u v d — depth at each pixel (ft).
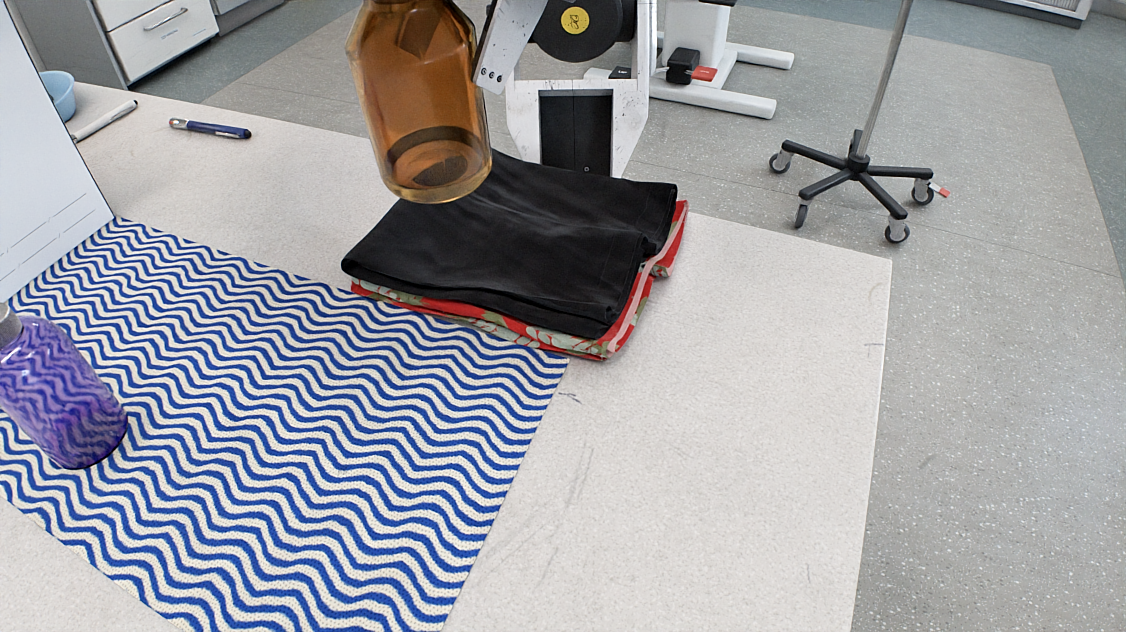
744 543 1.302
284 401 1.578
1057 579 3.712
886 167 6.283
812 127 7.582
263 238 2.046
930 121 7.697
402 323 1.760
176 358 1.684
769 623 1.187
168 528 1.335
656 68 7.624
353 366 1.654
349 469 1.439
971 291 5.559
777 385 1.587
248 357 1.683
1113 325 5.223
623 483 1.406
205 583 1.250
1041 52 9.337
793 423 1.506
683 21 7.868
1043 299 5.469
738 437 1.483
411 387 1.601
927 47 9.309
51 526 1.330
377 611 1.214
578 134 2.471
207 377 1.636
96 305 1.839
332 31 10.043
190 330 1.757
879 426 4.591
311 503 1.379
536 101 2.287
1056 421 4.552
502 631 1.190
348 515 1.359
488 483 1.408
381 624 1.197
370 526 1.341
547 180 2.119
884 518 4.084
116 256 2.001
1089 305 5.404
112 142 2.547
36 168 1.836
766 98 7.765
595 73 8.313
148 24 8.661
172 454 1.470
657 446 1.471
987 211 6.390
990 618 3.582
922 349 5.096
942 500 4.153
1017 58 9.131
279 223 2.100
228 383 1.621
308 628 1.191
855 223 6.264
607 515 1.354
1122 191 6.668
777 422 1.509
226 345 1.715
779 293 1.817
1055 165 7.022
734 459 1.442
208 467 1.445
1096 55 9.377
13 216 1.809
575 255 1.795
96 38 8.133
